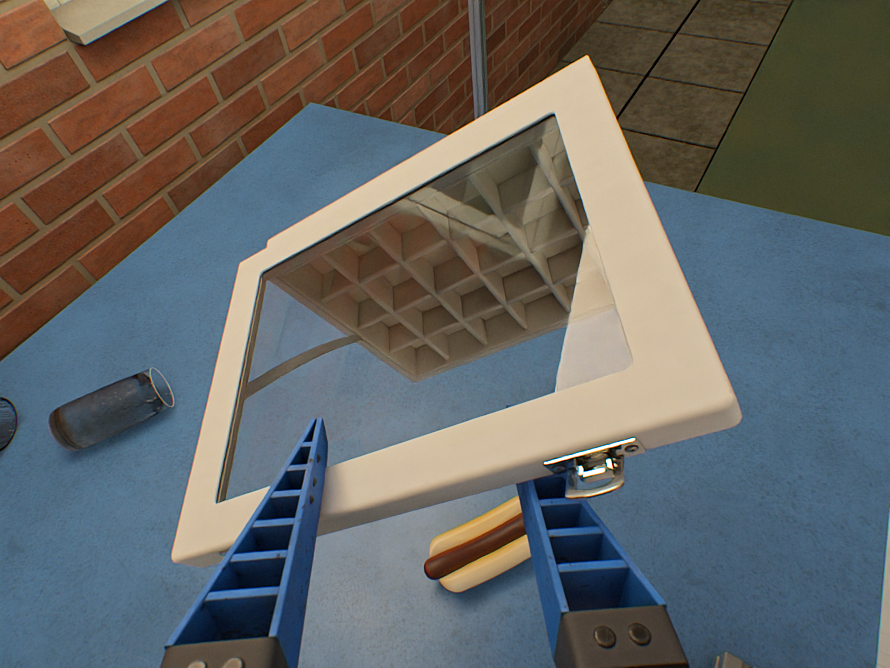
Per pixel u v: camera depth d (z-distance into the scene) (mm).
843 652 530
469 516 642
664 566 590
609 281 157
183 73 1091
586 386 144
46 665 592
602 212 171
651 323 143
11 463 749
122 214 1089
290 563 133
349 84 1510
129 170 1071
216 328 862
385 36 1566
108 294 934
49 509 702
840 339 739
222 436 221
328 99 1465
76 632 609
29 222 953
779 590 566
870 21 2703
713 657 534
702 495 631
